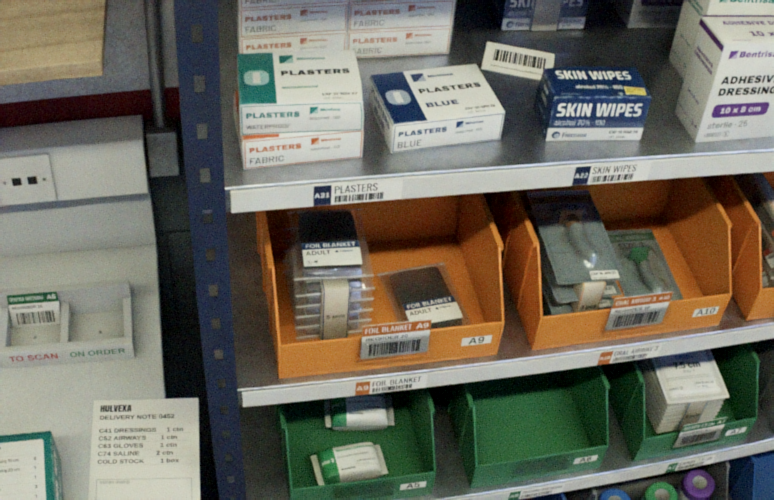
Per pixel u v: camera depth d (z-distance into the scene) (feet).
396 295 4.046
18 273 4.922
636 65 3.667
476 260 4.057
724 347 5.034
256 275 4.130
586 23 3.855
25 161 4.424
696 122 3.319
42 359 4.484
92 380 4.483
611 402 4.987
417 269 4.128
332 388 3.785
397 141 3.158
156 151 4.659
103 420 4.323
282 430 4.295
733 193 4.147
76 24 3.398
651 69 3.657
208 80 2.730
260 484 4.538
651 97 3.210
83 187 4.625
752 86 3.220
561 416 4.913
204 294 3.304
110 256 5.057
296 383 3.747
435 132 3.173
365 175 3.104
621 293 3.931
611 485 5.776
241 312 3.980
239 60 3.108
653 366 4.880
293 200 3.097
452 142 3.225
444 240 4.332
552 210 4.132
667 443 4.693
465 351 3.853
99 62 3.249
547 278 3.968
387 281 4.137
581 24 3.797
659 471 4.791
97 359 4.553
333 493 4.394
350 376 3.788
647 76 3.620
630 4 3.800
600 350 3.969
